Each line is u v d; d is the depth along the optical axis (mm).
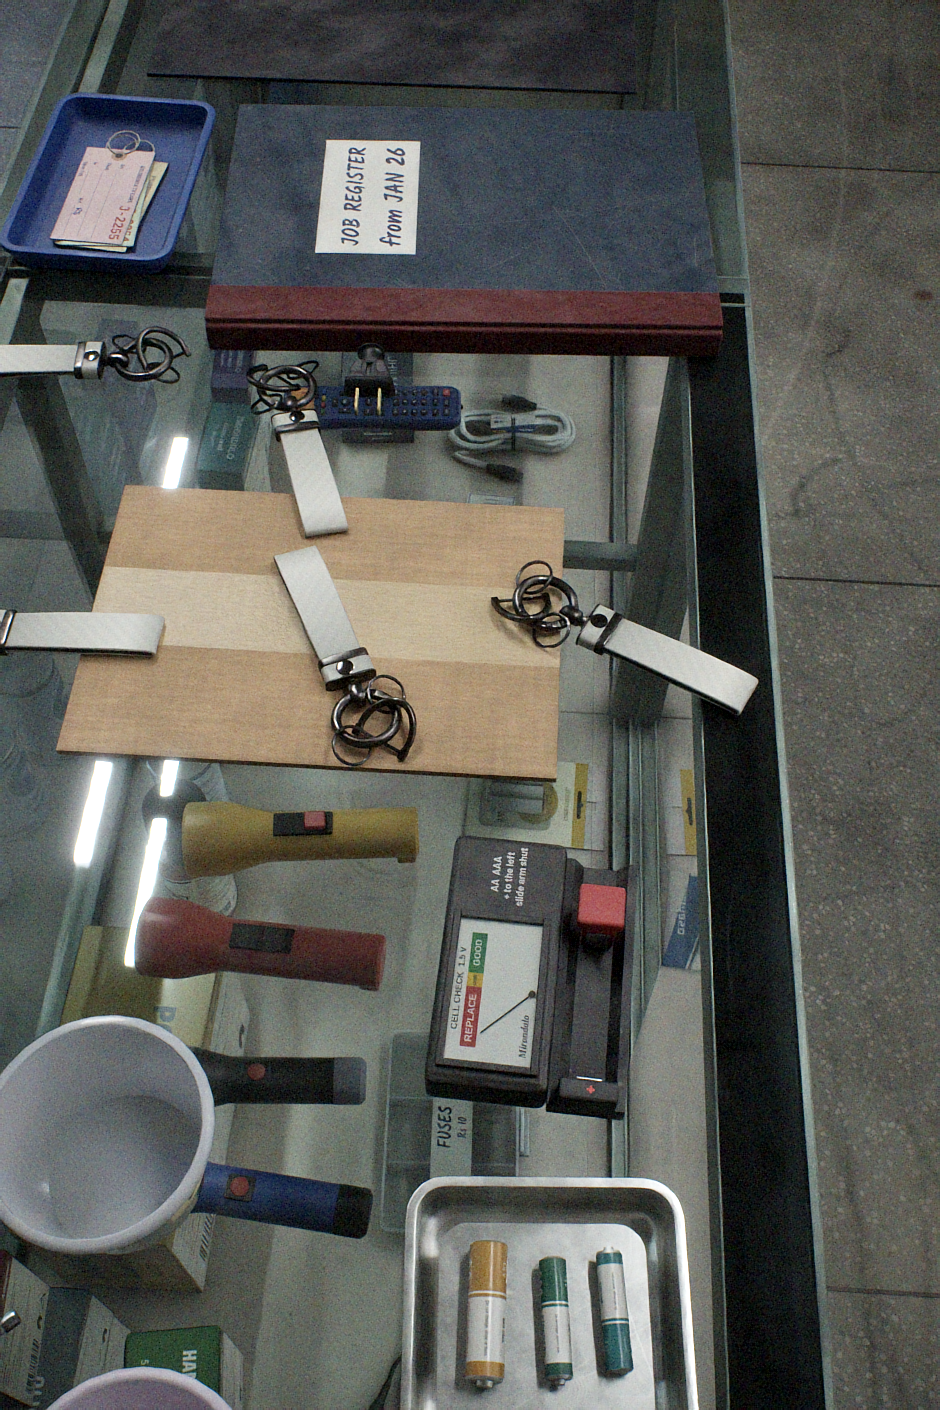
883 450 2035
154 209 881
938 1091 1512
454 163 880
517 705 675
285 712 671
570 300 811
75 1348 839
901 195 2362
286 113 907
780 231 2305
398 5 1010
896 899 1638
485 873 601
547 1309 518
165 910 849
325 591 702
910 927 1619
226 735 664
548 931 584
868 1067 1526
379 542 730
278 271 822
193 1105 542
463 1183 534
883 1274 1408
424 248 835
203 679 681
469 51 980
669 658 687
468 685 682
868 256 2273
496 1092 554
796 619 1863
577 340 806
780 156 2416
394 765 656
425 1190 532
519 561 725
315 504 736
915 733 1766
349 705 674
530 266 827
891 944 1607
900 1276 1407
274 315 800
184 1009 952
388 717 671
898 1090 1512
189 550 726
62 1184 550
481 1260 523
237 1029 1059
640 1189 535
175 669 684
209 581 715
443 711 673
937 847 1677
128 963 970
